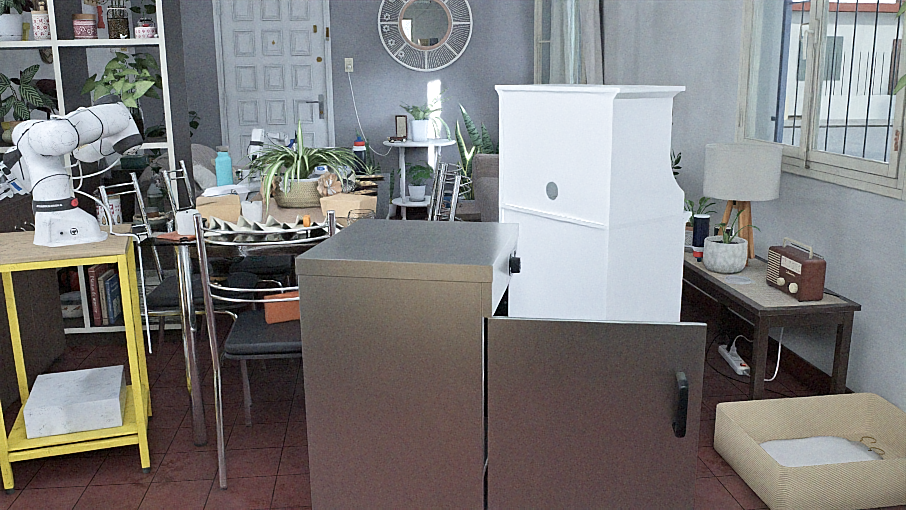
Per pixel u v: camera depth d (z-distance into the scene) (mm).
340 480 1913
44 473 2525
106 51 5811
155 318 3757
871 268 2738
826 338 3032
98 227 2511
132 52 6482
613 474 1790
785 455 2507
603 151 2388
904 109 2514
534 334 1740
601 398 1752
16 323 2681
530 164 2678
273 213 2949
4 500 2360
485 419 2275
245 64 6684
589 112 2414
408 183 7076
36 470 2544
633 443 1766
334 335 1826
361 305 1795
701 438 2733
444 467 1849
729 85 3771
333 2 6648
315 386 1867
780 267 2785
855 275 2833
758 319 2638
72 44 3393
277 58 6703
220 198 2886
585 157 2456
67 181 2452
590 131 2422
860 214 2790
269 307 2594
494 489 1841
